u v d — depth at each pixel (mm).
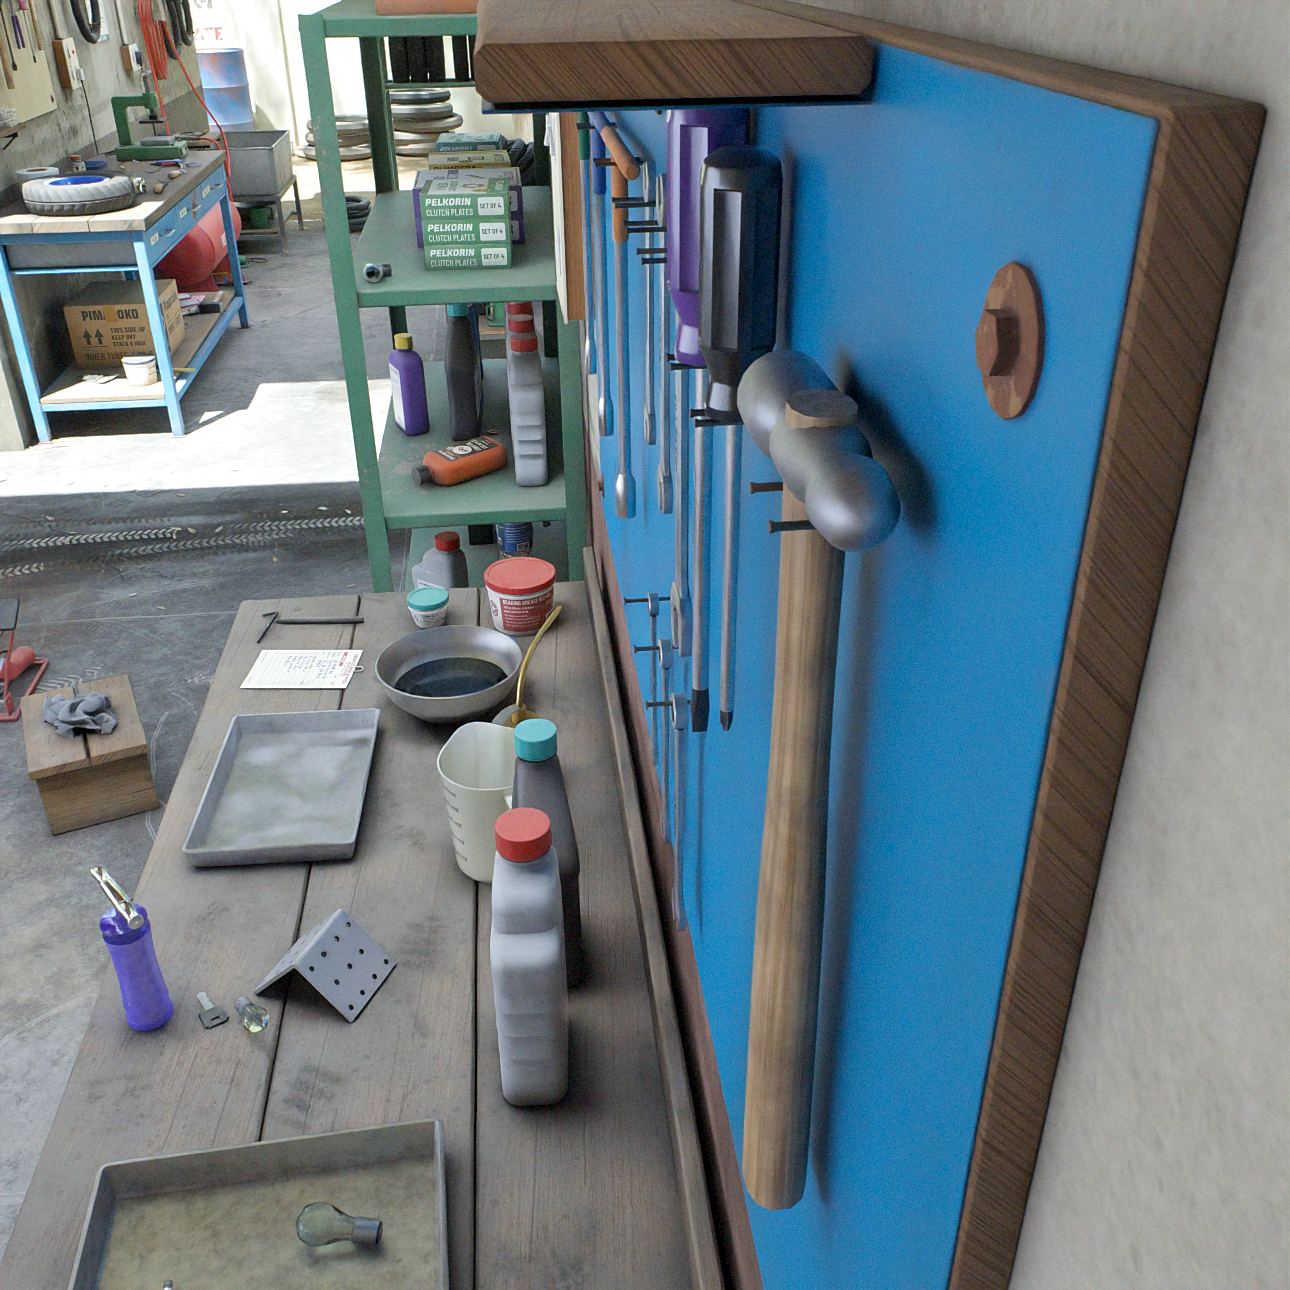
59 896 2628
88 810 2811
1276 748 208
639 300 995
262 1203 1027
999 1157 321
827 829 424
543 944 1037
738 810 662
